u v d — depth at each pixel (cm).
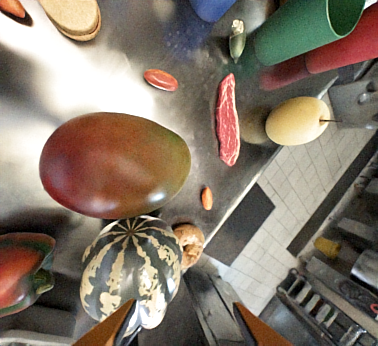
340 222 237.9
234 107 23.4
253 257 198.8
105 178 10.9
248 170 29.4
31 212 17.7
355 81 144.3
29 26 13.8
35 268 14.3
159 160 12.8
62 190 11.0
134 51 17.3
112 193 11.4
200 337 83.0
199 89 21.4
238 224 168.1
